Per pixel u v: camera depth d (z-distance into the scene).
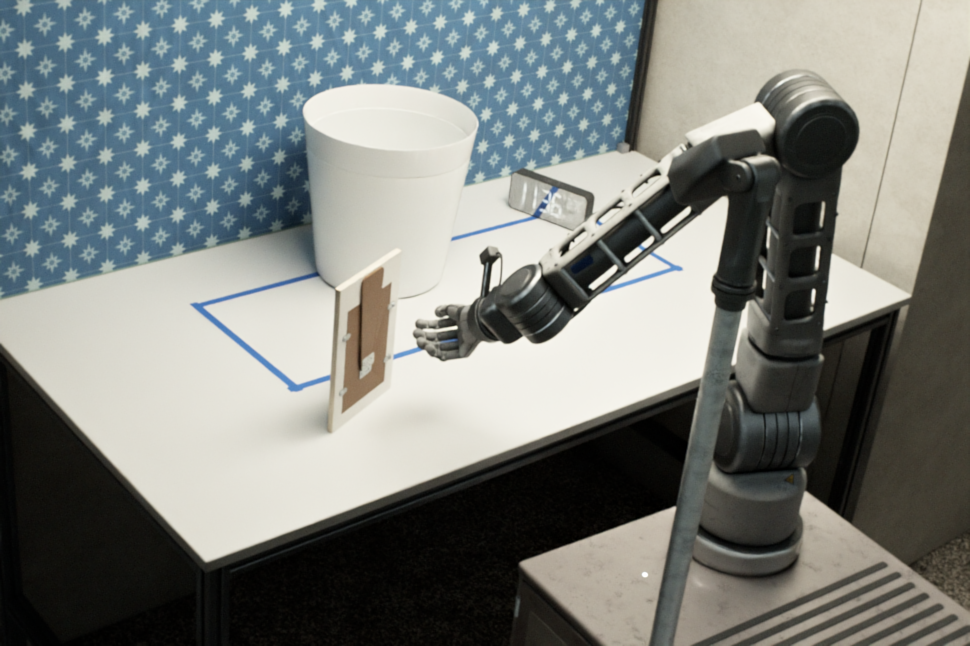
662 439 3.246
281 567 3.090
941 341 2.914
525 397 2.265
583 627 2.057
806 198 1.927
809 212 1.953
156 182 2.466
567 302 1.965
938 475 3.176
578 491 3.427
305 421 2.152
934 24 2.574
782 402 2.089
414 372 2.298
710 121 3.034
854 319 2.595
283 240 2.646
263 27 2.468
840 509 2.892
